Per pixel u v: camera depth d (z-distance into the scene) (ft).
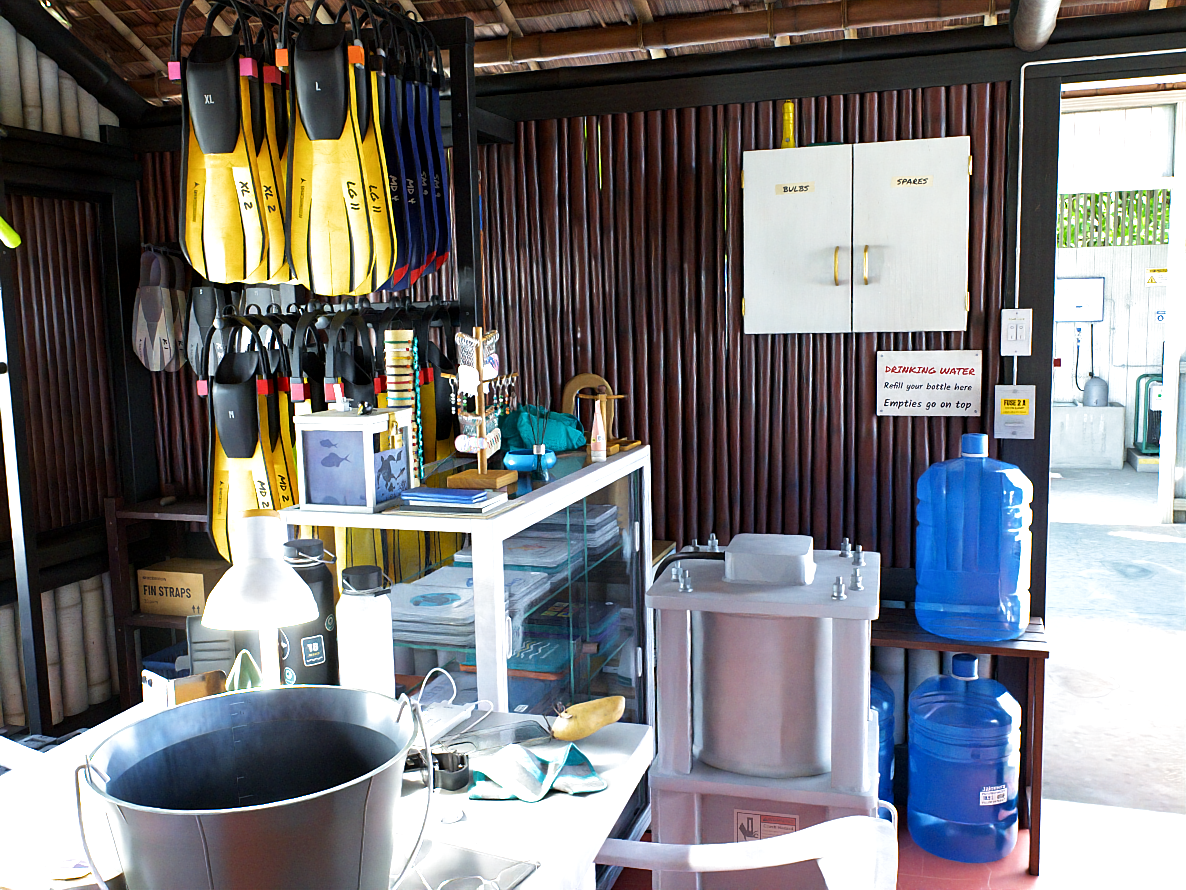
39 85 10.578
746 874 7.030
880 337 9.460
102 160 11.055
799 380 9.722
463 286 9.399
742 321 10.018
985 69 8.848
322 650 5.916
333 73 7.724
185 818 3.131
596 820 4.696
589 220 10.342
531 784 4.916
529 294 10.399
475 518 6.073
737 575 6.962
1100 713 11.899
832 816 6.616
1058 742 11.154
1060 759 10.744
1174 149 20.799
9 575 9.992
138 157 11.633
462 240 9.348
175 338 11.298
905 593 9.593
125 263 11.556
